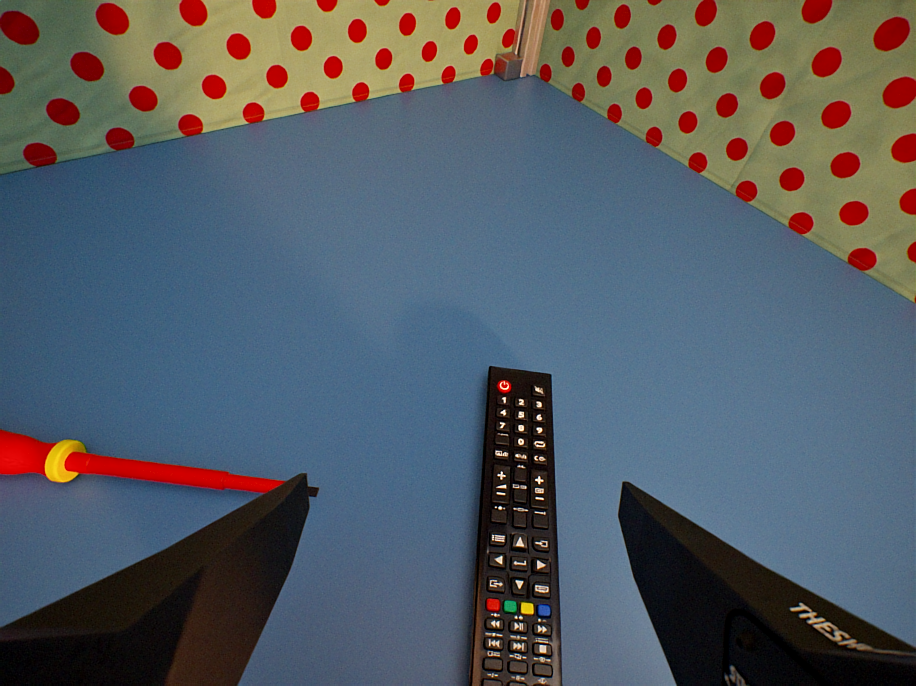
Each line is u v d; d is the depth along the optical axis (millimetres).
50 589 250
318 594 261
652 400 368
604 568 285
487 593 253
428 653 249
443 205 498
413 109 623
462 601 266
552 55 695
